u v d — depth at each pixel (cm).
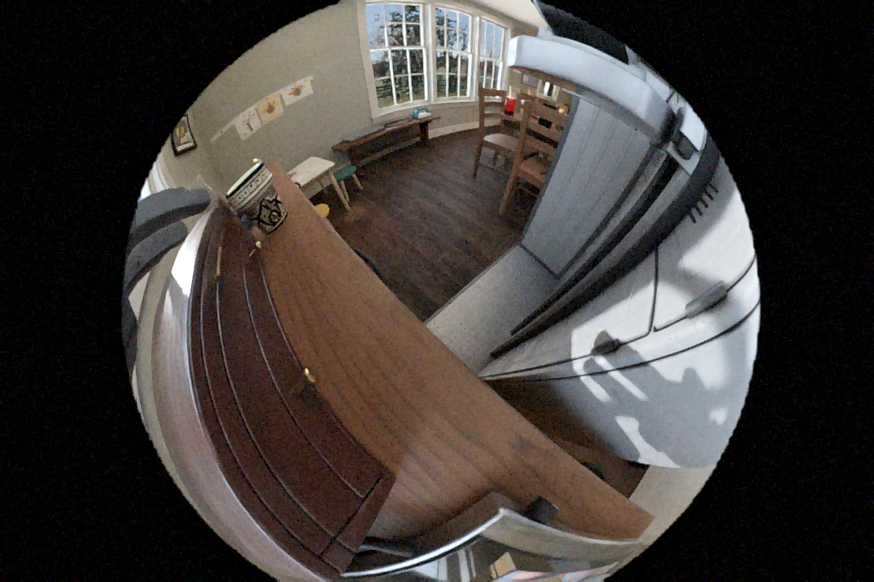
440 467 11.7
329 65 45.6
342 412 13.3
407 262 120.9
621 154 27.8
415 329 16.2
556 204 67.5
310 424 9.0
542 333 37.3
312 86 57.7
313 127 98.9
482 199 145.7
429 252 123.6
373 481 8.6
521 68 7.1
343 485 6.4
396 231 131.5
